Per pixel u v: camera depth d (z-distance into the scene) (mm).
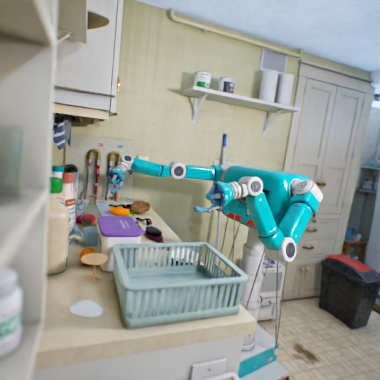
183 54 1837
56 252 751
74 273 783
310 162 2359
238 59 1982
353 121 2457
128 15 1678
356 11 1530
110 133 1761
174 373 604
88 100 977
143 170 1464
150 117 1833
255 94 2080
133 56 1729
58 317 587
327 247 2614
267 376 1475
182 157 1962
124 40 1694
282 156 2267
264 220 961
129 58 1723
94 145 1725
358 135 2502
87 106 979
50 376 506
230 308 661
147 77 1781
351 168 2544
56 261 755
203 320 637
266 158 2215
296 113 2218
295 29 1814
